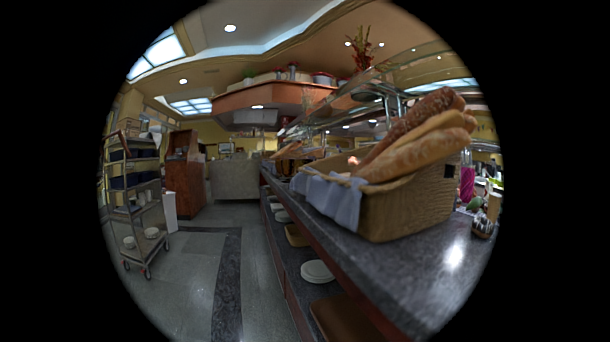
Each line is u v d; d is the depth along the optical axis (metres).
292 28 2.092
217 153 7.748
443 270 0.169
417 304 0.125
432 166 0.277
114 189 0.746
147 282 0.847
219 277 1.314
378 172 0.315
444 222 0.358
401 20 0.978
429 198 0.312
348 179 0.377
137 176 1.032
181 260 1.424
